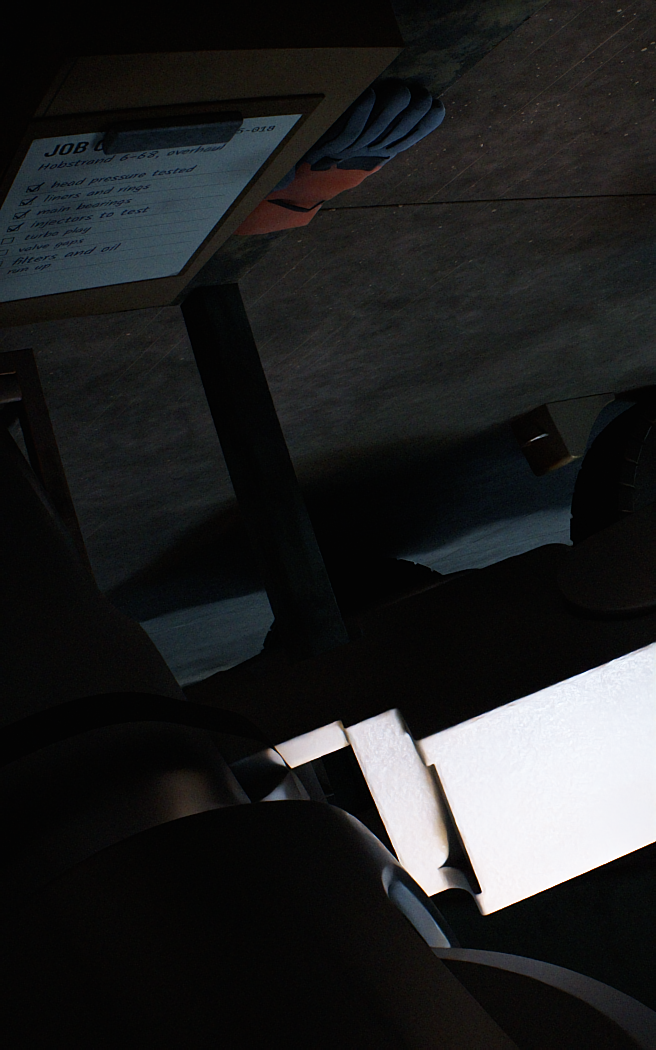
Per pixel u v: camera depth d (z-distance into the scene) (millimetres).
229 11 928
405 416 3594
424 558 6547
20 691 120
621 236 2734
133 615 5159
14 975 97
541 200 2373
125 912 99
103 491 3205
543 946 399
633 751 148
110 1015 91
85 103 909
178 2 905
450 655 145
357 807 1435
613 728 145
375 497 4567
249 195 1173
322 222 2113
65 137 935
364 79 1042
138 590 4674
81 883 102
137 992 93
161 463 3158
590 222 2582
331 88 1036
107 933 97
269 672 3773
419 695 141
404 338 2899
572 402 4113
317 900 102
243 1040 89
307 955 96
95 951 96
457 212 2286
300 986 93
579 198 2431
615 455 4194
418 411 3592
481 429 4099
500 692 139
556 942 395
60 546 135
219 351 1477
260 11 944
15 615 125
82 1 859
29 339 2105
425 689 141
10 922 100
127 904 100
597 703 142
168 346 2399
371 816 160
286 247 2158
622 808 151
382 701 141
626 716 145
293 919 99
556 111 2016
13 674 121
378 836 157
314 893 103
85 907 100
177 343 2402
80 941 97
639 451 4160
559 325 3244
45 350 2179
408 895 114
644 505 4099
